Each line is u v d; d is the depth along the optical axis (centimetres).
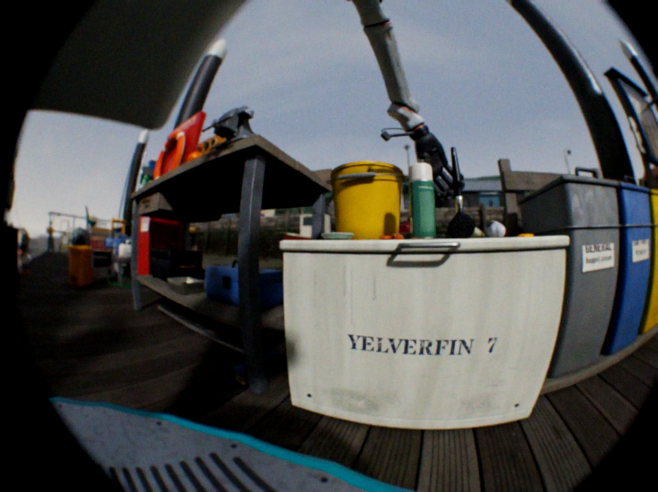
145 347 59.3
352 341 48.4
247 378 60.5
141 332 70.8
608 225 33.7
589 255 37.4
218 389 51.8
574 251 40.2
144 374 41.6
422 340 43.3
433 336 42.8
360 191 65.9
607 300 31.9
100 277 138.2
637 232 25.8
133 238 100.0
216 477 7.9
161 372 48.1
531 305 35.7
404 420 41.6
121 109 8.3
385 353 45.7
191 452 10.0
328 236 59.3
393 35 38.3
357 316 48.7
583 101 86.4
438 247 39.9
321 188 107.0
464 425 36.0
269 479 10.2
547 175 75.5
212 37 6.8
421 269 45.3
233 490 7.0
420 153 58.9
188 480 5.5
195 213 109.8
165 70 7.2
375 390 45.2
